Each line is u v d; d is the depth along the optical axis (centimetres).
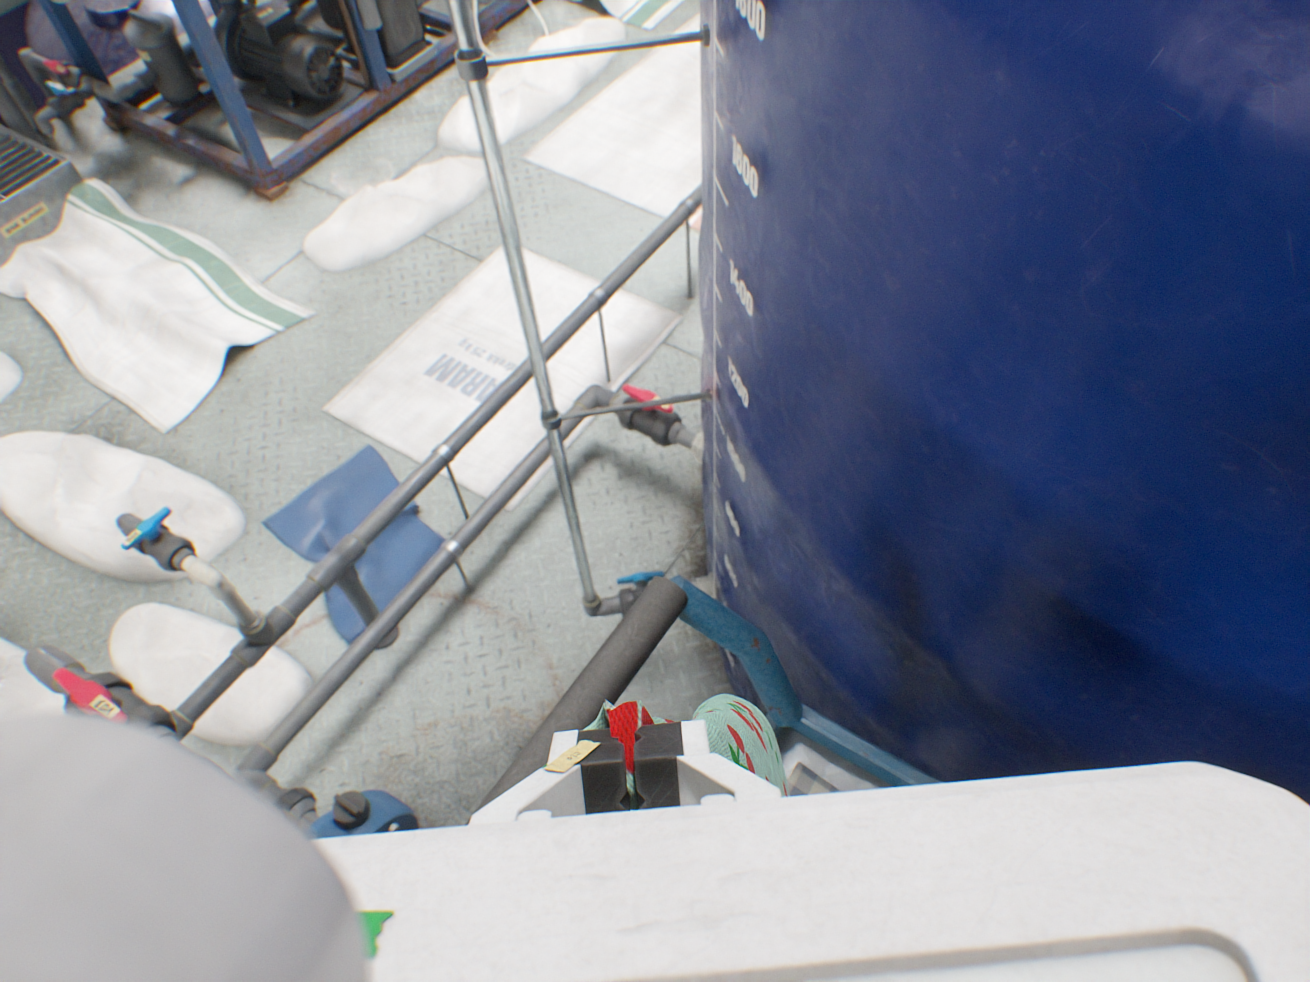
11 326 209.9
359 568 170.6
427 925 12.1
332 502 178.9
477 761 151.2
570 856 13.3
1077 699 74.6
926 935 11.3
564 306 208.9
